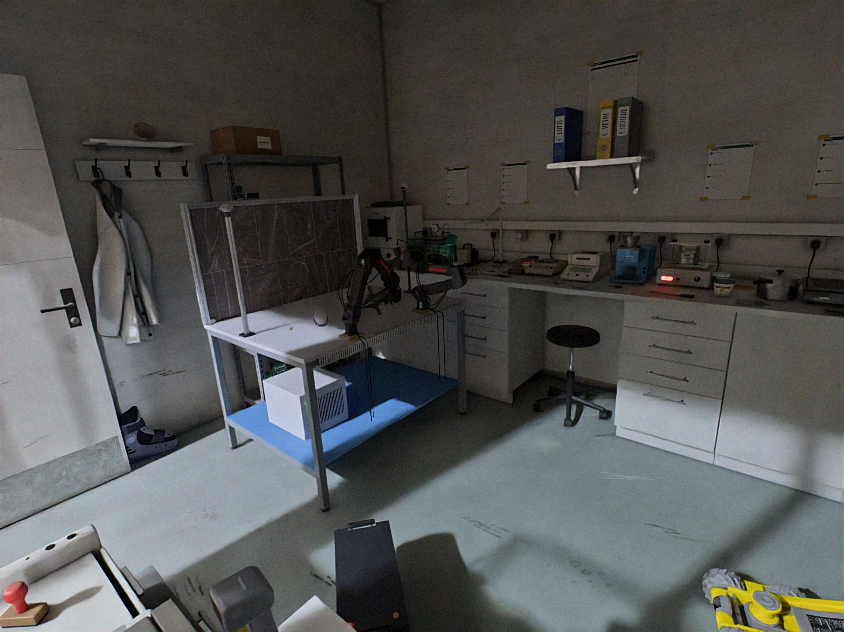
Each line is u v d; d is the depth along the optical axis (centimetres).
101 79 234.2
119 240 237.5
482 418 293.4
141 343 267.3
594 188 296.8
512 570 176.8
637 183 279.0
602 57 274.8
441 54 345.1
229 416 264.6
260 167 309.8
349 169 370.7
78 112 228.8
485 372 310.4
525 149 320.6
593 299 305.6
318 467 206.4
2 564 192.4
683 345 224.8
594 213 300.7
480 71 328.0
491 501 215.9
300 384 241.3
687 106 253.4
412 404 268.2
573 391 294.1
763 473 221.6
